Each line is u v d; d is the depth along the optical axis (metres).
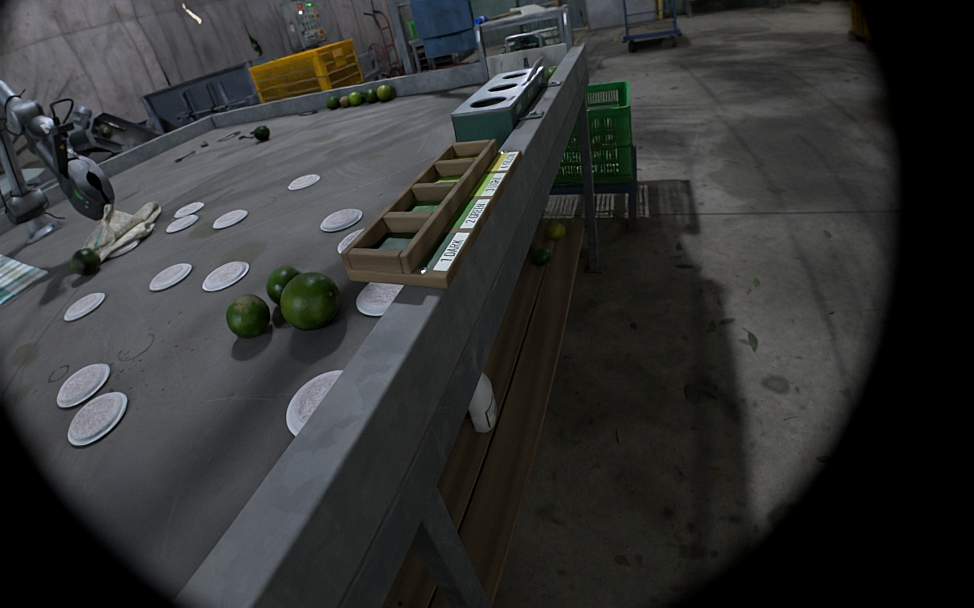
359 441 0.223
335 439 0.224
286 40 5.645
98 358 0.467
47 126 0.805
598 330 1.241
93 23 3.483
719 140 2.183
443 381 0.319
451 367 0.332
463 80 1.443
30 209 1.054
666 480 0.806
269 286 0.459
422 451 0.287
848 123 1.972
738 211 1.576
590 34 6.986
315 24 5.534
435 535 0.313
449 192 0.414
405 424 0.267
